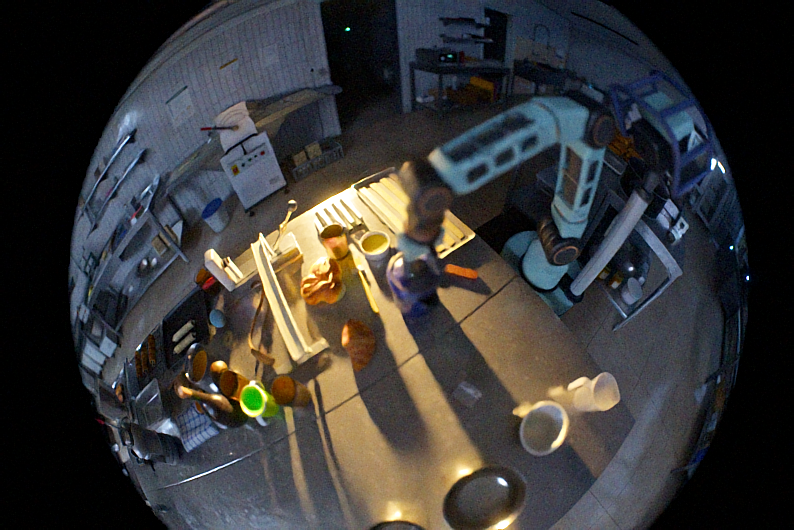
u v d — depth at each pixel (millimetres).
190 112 1350
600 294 1645
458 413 581
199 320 724
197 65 955
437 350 669
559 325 681
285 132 2430
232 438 524
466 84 3190
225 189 2390
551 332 672
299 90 2012
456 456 523
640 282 1324
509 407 577
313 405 598
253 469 481
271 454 515
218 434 522
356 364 632
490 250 827
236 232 2148
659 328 1416
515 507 384
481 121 3080
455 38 2202
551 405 514
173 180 1389
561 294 776
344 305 746
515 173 1677
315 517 422
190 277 1905
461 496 459
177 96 1053
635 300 1288
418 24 2031
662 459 756
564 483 432
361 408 596
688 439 683
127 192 1193
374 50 3141
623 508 657
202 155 1503
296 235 900
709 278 1589
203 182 2091
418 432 561
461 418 574
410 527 415
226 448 502
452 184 368
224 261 697
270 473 482
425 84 2975
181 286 1856
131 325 1608
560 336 663
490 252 823
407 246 471
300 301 758
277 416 576
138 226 1233
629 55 1742
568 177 478
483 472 478
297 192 2362
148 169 1328
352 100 3770
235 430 539
